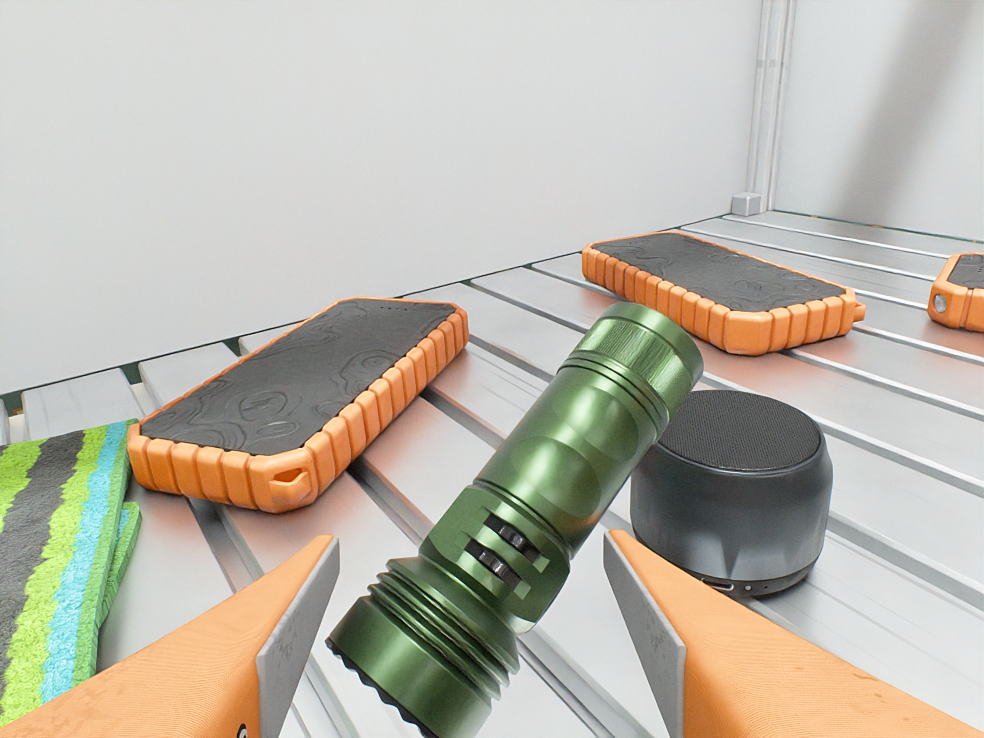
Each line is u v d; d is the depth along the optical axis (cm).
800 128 62.4
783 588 20.4
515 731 17.0
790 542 19.6
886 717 8.1
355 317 38.0
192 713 8.3
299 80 40.4
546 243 54.4
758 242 56.5
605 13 51.3
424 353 33.9
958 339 36.8
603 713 18.0
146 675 9.2
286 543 24.1
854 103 58.0
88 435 29.6
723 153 63.1
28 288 35.9
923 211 55.8
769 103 62.1
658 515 20.7
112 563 22.9
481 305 45.8
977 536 22.6
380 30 42.3
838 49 58.0
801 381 33.3
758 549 19.5
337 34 40.9
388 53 42.9
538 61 49.2
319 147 42.2
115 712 8.3
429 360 34.2
